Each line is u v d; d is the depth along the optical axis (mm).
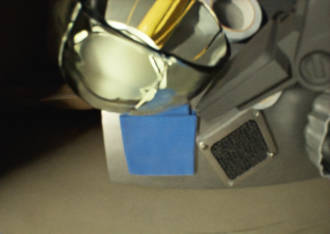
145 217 302
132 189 390
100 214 295
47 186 343
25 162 422
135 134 335
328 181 349
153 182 381
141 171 359
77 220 265
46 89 617
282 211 286
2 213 210
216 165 336
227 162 333
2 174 330
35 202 279
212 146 337
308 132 277
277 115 317
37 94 602
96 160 509
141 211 319
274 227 248
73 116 983
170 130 328
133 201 347
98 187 381
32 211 251
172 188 384
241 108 56
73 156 514
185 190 395
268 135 311
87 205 313
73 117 962
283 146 337
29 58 990
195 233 263
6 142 524
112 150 363
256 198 347
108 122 344
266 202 327
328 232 185
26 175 362
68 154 523
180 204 345
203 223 288
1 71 732
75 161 486
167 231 269
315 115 257
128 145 341
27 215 235
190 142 332
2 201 241
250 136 311
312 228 212
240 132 312
